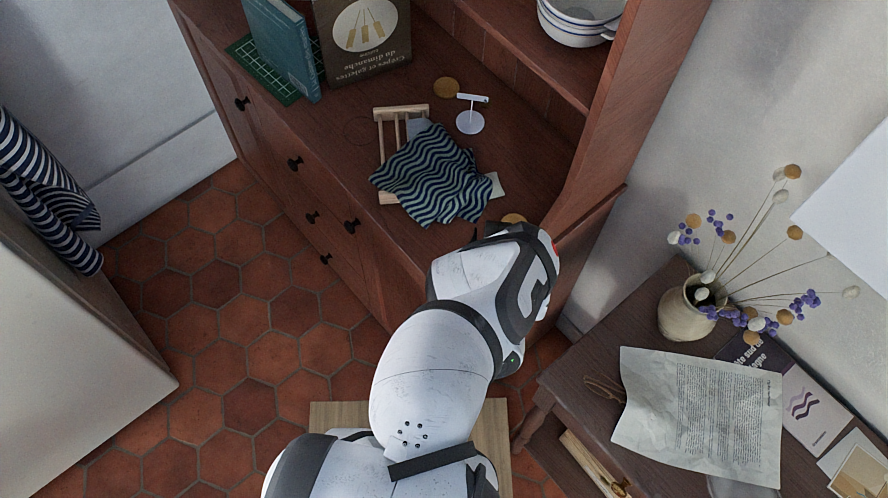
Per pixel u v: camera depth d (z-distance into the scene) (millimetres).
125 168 2075
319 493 554
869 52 817
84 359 1568
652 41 892
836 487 1173
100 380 1680
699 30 1004
